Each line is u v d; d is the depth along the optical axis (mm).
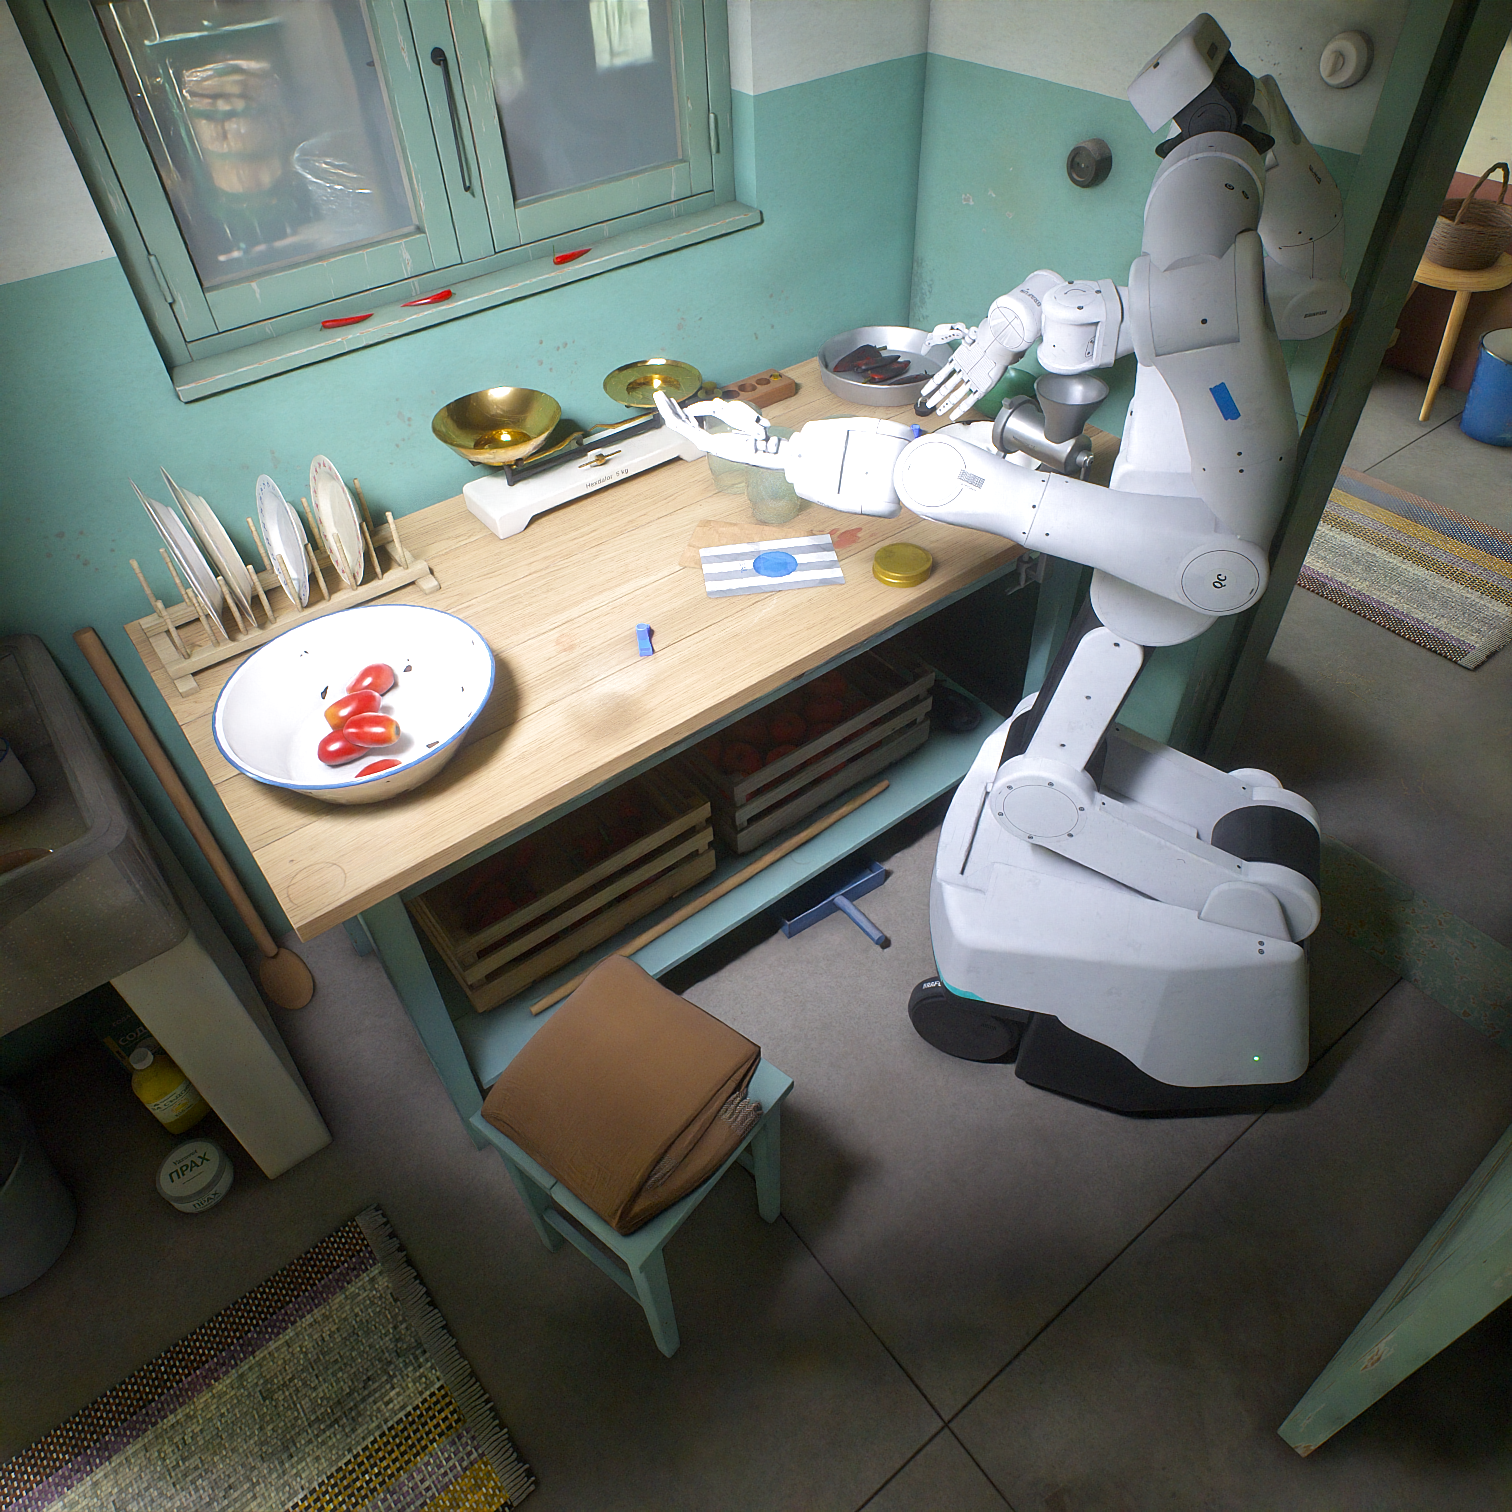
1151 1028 1641
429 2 1461
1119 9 1614
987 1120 1810
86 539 1510
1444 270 3125
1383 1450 1459
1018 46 1775
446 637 1417
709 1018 1464
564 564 1645
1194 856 1580
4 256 1282
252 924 1877
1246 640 1982
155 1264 1690
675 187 1834
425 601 1591
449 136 1569
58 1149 1831
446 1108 1859
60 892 1216
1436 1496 1421
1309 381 1626
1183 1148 1764
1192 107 1005
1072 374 1474
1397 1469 1443
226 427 1542
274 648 1380
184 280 1463
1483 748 2378
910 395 1946
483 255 1695
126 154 1349
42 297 1327
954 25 1854
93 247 1331
